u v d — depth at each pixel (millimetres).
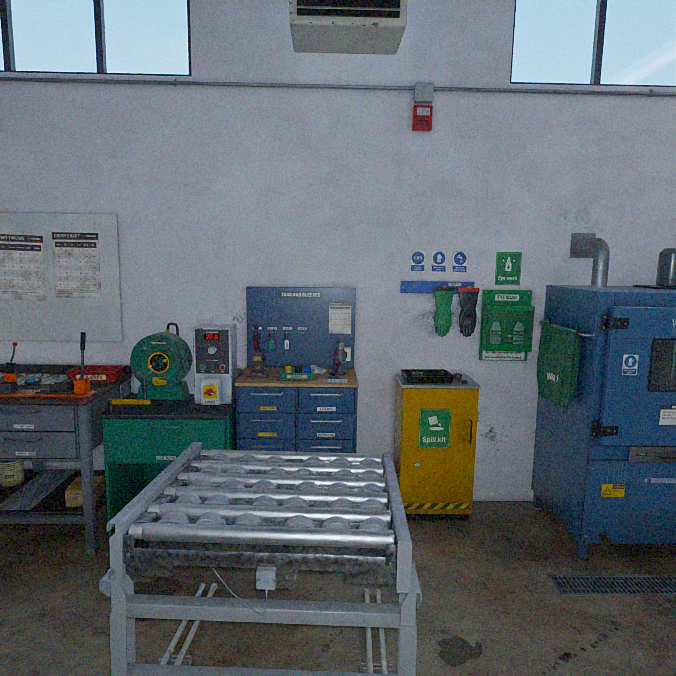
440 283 3410
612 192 3358
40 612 2449
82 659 2169
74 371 3298
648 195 3365
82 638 2288
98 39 3259
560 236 3394
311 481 2171
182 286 3395
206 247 3361
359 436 3570
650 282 3450
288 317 3409
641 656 2233
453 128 3281
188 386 3337
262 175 3301
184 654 2133
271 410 3040
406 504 3308
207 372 3107
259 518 1828
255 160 3287
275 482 2173
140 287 3391
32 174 3274
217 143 3267
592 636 2348
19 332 3404
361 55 3207
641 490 2854
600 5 3285
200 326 3116
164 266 3374
